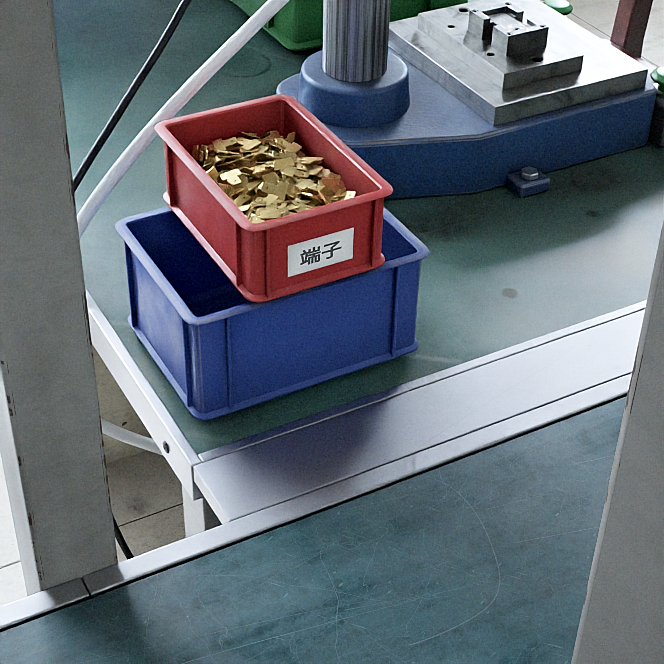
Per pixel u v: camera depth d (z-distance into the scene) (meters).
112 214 1.015
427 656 0.680
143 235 0.862
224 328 0.783
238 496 0.770
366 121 1.018
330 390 0.851
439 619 0.700
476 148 1.021
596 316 0.921
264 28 1.274
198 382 0.800
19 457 0.651
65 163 0.570
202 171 0.787
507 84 1.039
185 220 0.837
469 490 0.779
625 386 0.858
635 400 0.168
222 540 0.742
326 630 0.693
